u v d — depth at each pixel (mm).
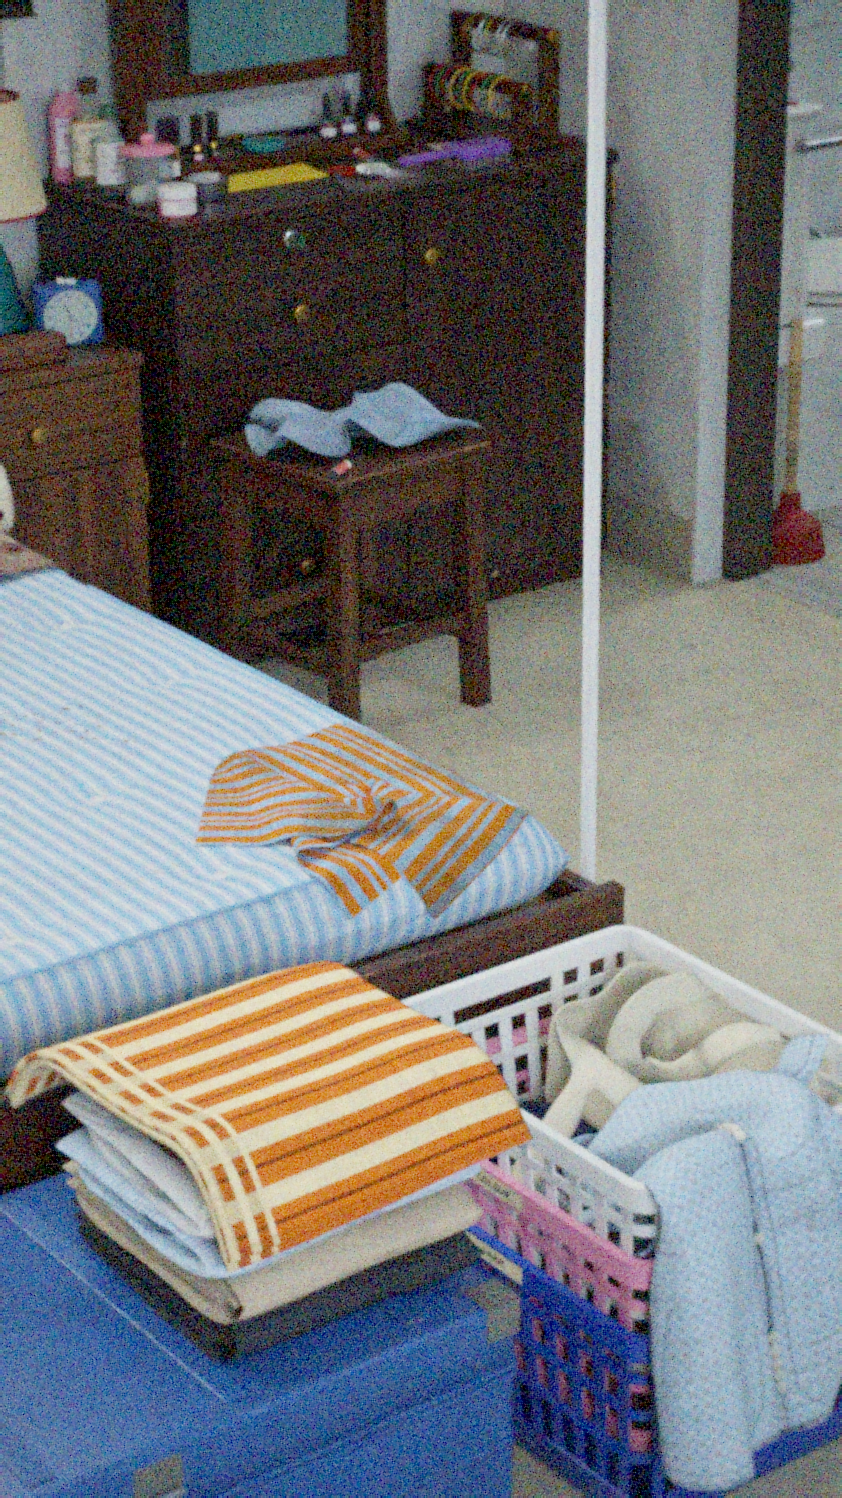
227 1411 2351
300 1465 2402
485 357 4841
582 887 3122
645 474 5165
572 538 5077
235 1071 2454
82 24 4692
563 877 3145
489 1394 2512
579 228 4877
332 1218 2367
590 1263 2672
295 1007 2555
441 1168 2419
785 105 4876
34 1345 2438
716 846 4135
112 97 4764
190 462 4557
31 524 4444
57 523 4471
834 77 5679
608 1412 2717
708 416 5027
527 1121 2659
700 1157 2565
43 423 4403
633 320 5092
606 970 3019
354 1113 2406
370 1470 2453
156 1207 2423
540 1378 2798
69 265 4680
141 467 4530
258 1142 2357
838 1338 2656
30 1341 2443
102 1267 2544
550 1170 2660
